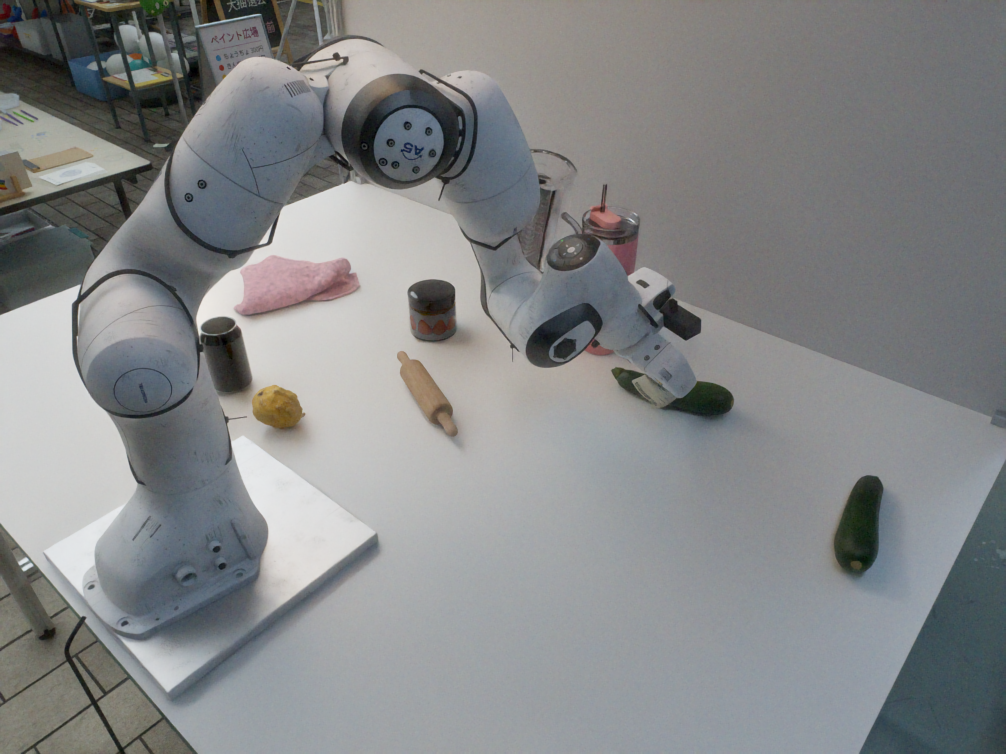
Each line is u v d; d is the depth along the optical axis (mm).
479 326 1438
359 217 1829
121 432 818
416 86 683
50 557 974
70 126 2597
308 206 1882
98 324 703
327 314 1476
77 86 5316
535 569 977
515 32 1477
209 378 809
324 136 743
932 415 1219
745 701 830
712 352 1364
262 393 1174
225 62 4479
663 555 994
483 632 902
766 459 1139
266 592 928
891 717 1630
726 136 1292
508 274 1060
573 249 985
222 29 4431
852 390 1273
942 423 1203
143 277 764
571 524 1038
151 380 695
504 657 875
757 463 1132
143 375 691
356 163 703
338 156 3783
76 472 1126
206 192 697
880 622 910
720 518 1045
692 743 793
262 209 726
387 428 1202
